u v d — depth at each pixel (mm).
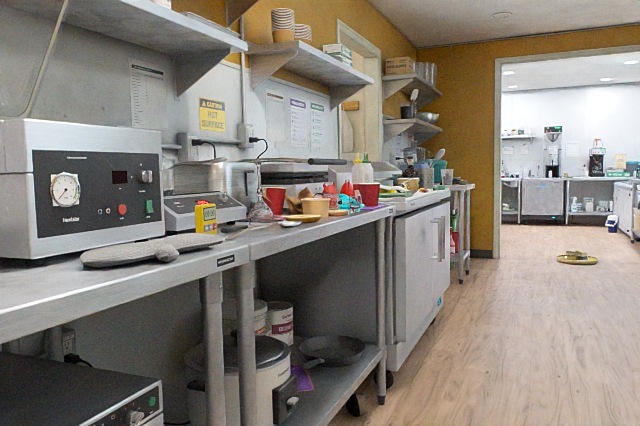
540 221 9474
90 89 1646
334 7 3576
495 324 3383
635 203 6789
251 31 2555
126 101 1790
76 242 925
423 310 2620
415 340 2641
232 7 2344
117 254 842
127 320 1809
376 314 2222
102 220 979
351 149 4719
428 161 5184
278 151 2839
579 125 9095
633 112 8758
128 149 1039
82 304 695
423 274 2607
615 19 4947
